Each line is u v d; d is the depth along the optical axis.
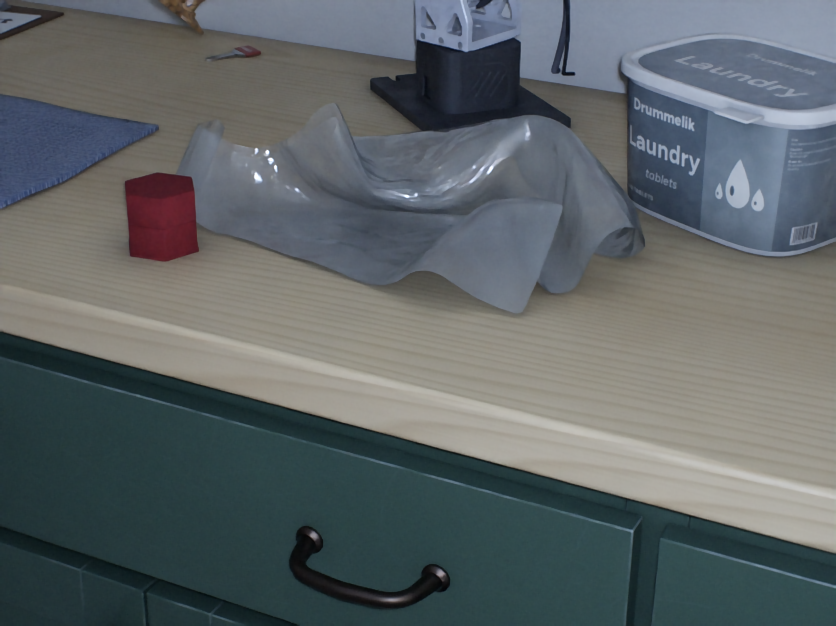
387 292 1.065
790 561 0.896
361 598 0.987
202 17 1.675
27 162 1.280
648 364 0.972
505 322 1.024
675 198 1.166
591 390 0.940
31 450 1.143
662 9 1.434
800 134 1.076
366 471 1.002
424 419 0.946
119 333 1.036
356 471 1.005
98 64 1.547
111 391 1.080
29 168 1.266
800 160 1.086
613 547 0.935
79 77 1.507
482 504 0.968
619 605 0.950
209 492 1.075
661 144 1.160
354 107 1.431
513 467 0.930
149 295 1.058
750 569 0.896
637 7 1.445
